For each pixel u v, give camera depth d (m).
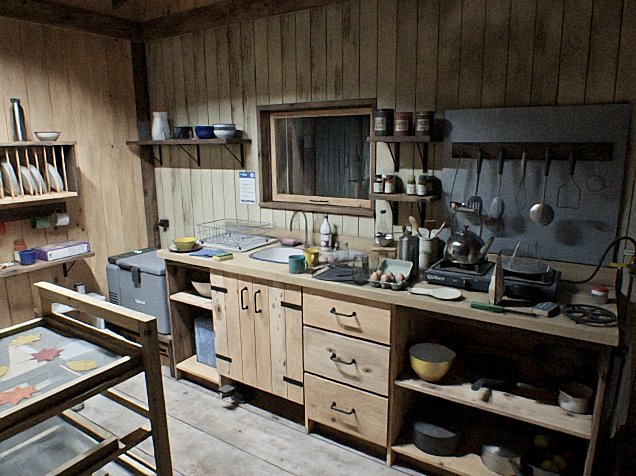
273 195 3.031
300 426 2.441
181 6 3.052
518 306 1.742
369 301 1.988
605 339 1.486
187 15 2.997
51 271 2.944
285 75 2.703
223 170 3.122
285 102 2.739
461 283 1.931
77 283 3.004
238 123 2.972
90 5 2.963
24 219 2.745
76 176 2.774
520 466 1.889
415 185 2.271
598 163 1.908
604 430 2.105
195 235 3.405
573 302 1.776
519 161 2.079
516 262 1.951
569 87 1.926
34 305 2.869
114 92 3.190
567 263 2.044
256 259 2.485
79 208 3.063
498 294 1.732
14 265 2.619
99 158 3.150
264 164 2.950
